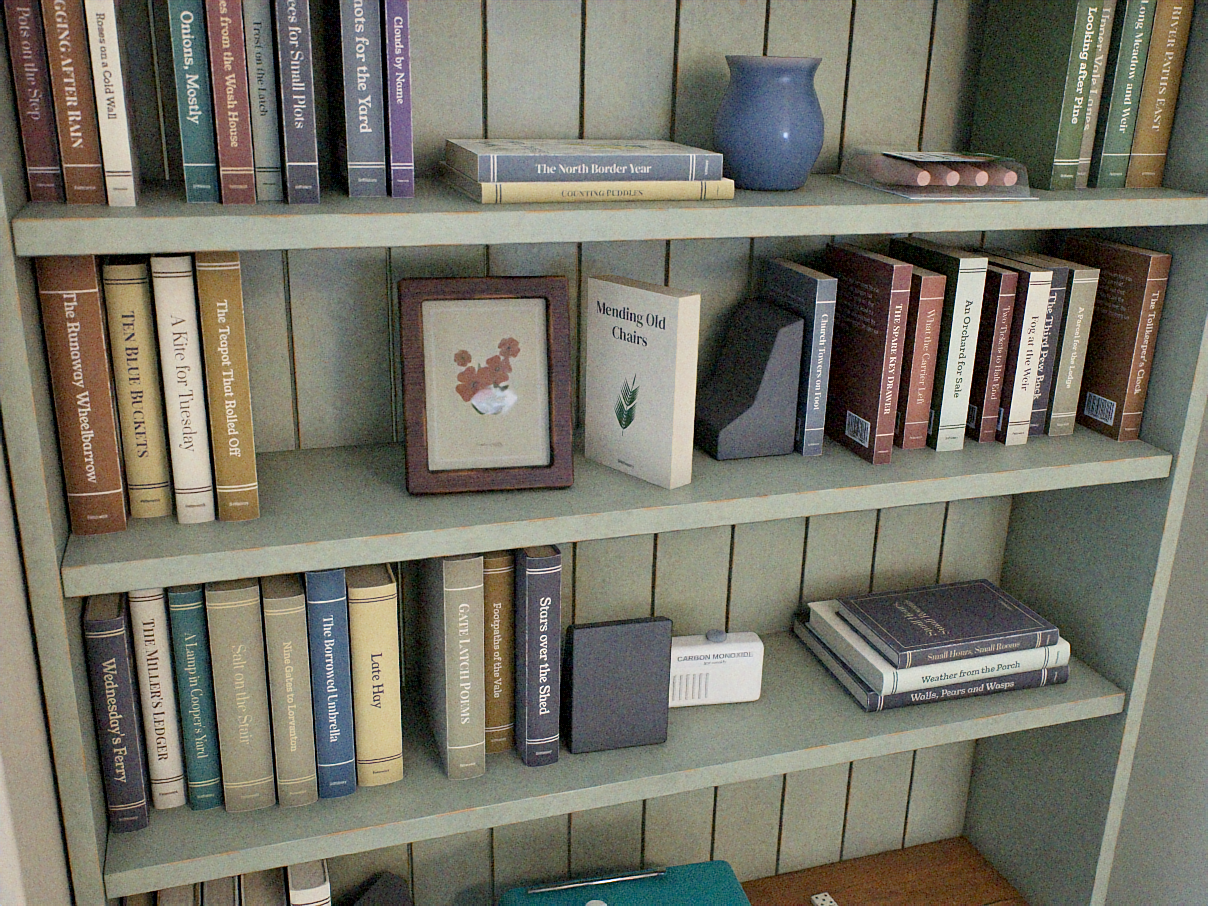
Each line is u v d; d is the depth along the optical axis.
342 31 0.907
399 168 0.944
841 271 1.168
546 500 1.031
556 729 1.122
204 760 1.037
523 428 1.049
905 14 1.197
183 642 0.995
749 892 1.494
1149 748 1.488
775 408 1.140
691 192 0.984
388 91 0.923
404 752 1.145
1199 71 1.130
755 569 1.361
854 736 1.192
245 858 1.006
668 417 1.044
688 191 0.983
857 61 1.197
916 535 1.421
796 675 1.305
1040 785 1.447
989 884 1.521
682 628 1.356
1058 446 1.211
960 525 1.438
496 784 1.099
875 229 1.004
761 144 1.032
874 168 1.115
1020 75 1.151
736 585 1.360
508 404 1.043
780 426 1.149
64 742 0.915
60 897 0.921
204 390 1.017
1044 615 1.413
